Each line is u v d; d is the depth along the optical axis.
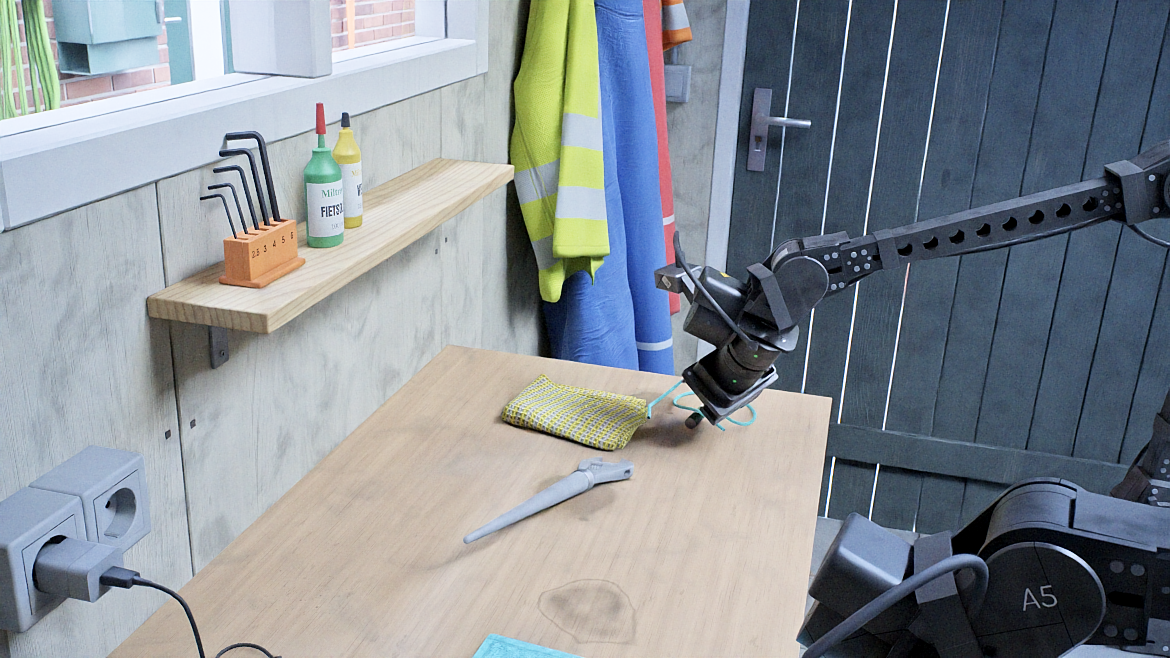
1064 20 2.360
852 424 2.787
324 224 1.024
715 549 1.087
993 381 2.657
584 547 1.081
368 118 1.240
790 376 2.787
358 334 1.288
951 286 2.608
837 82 2.523
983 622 0.527
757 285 1.198
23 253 0.749
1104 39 2.352
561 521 1.126
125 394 0.877
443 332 1.564
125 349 0.870
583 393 1.400
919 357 2.685
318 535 1.080
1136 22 2.326
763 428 1.358
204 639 0.919
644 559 1.065
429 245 1.469
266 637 0.925
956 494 2.776
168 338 0.924
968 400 2.689
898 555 0.584
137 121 0.846
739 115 2.620
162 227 0.897
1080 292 2.537
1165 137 2.384
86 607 0.864
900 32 2.453
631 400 1.384
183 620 0.942
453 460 1.242
